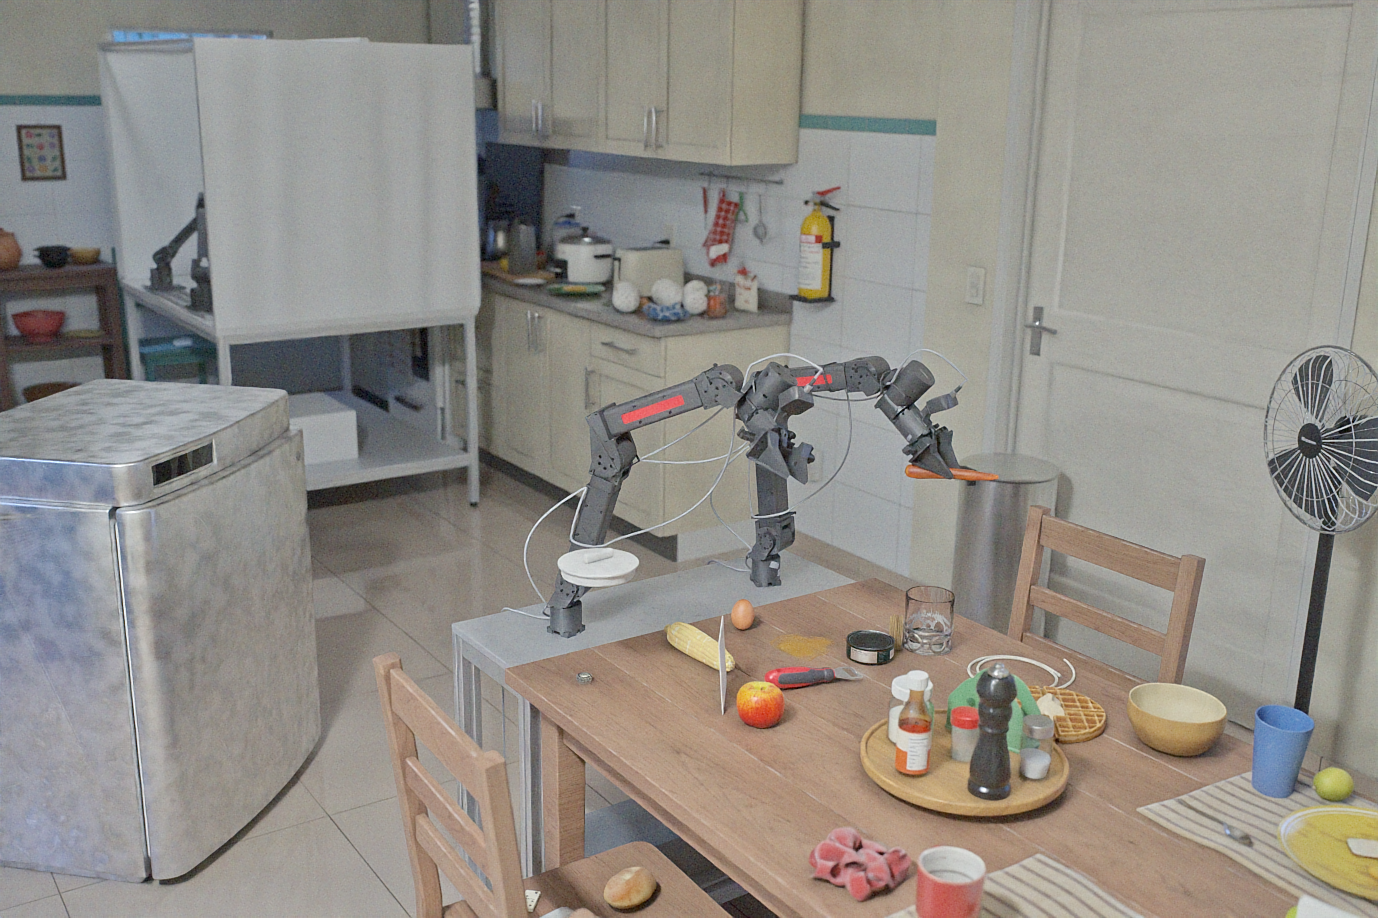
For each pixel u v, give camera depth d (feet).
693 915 7.116
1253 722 12.473
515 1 19.397
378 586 15.754
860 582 9.123
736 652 7.969
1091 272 13.303
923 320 14.923
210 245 15.856
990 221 13.918
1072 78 13.159
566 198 21.037
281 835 10.554
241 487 10.013
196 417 10.220
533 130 19.147
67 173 21.535
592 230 20.520
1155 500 13.048
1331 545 10.054
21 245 21.400
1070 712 7.156
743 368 16.604
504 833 5.696
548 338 18.128
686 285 16.959
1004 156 13.622
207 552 9.658
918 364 8.442
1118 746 6.903
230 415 10.297
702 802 6.302
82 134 21.529
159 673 9.348
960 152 14.129
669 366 15.977
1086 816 6.234
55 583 9.230
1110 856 5.912
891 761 6.500
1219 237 12.090
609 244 18.664
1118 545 8.607
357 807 10.984
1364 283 10.766
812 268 15.802
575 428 17.894
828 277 15.937
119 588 9.200
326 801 11.060
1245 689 12.495
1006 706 6.065
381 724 12.393
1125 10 12.562
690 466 16.490
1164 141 12.420
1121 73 12.702
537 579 16.051
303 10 23.025
